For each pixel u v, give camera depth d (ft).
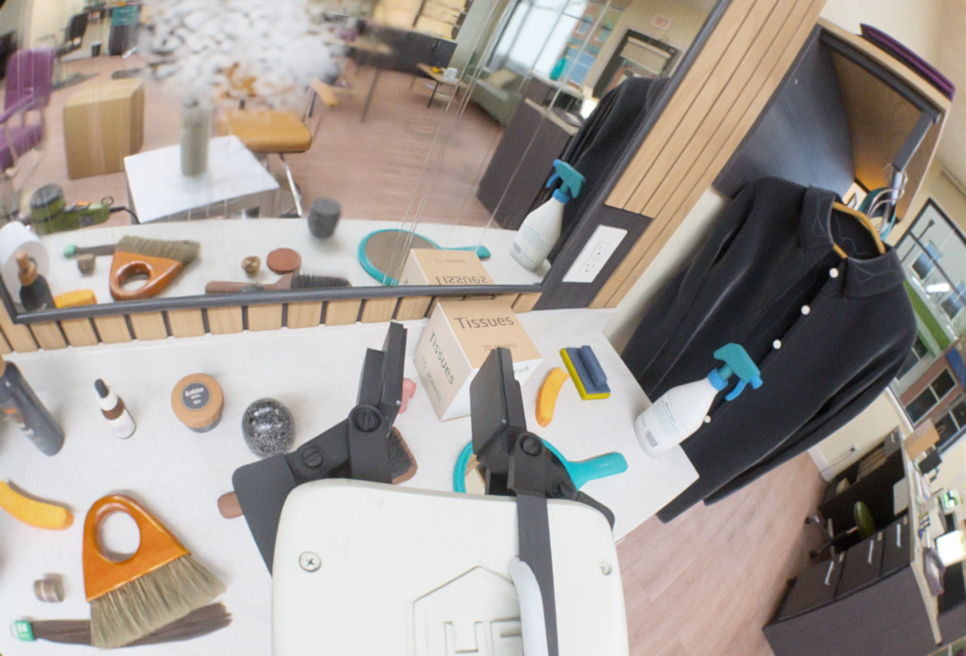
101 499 0.762
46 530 0.573
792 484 7.171
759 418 2.141
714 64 1.245
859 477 6.336
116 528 0.781
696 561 4.725
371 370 0.454
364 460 0.356
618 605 0.300
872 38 1.069
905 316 1.278
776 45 1.225
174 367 1.225
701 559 4.781
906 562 2.340
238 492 0.295
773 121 1.776
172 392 1.124
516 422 0.458
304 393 1.545
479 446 0.503
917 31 1.372
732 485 2.289
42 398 0.831
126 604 0.602
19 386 0.559
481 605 0.260
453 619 0.244
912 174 1.706
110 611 0.548
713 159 1.814
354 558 0.249
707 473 2.397
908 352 1.288
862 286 1.483
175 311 1.091
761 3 0.995
